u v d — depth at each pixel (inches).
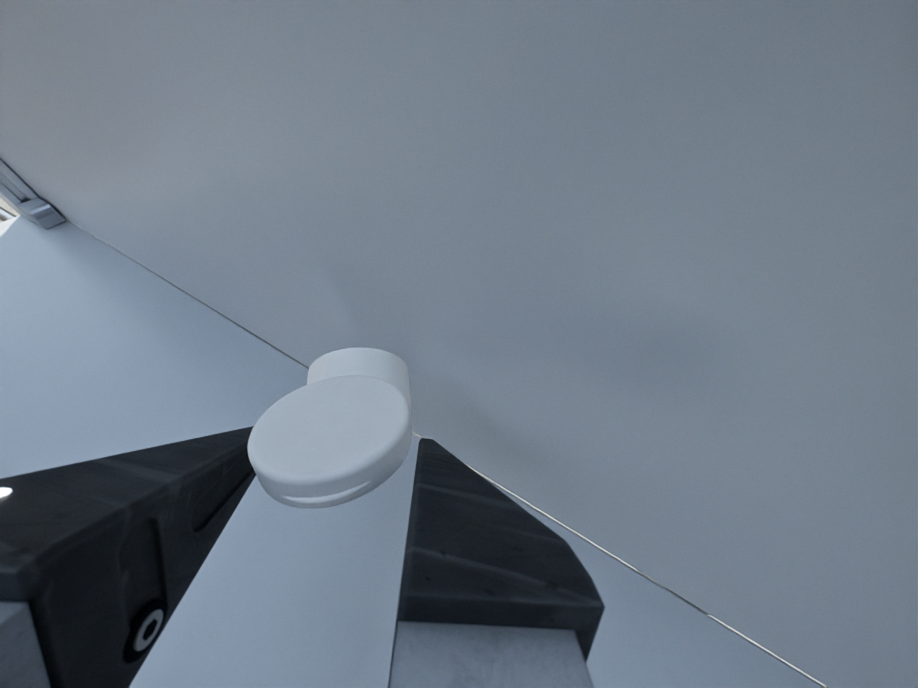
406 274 4.41
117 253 11.83
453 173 3.00
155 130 4.99
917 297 2.02
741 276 2.42
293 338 8.87
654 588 8.08
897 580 3.86
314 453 2.78
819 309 2.32
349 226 4.29
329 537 7.85
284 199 4.59
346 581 7.42
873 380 2.47
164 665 6.37
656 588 8.08
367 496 8.44
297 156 3.85
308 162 3.83
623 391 3.91
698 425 3.69
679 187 2.23
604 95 2.08
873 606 4.44
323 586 7.32
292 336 8.79
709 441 3.78
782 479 3.64
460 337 4.83
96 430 8.52
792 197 1.98
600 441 4.92
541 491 7.68
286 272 6.20
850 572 4.18
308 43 2.81
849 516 3.53
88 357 9.58
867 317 2.22
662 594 8.03
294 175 4.12
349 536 7.91
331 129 3.33
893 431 2.66
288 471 2.62
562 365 4.13
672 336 3.06
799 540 4.24
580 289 3.20
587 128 2.25
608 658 7.23
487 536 2.03
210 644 6.60
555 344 3.92
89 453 8.21
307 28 2.73
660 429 4.06
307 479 2.58
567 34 1.97
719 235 2.31
